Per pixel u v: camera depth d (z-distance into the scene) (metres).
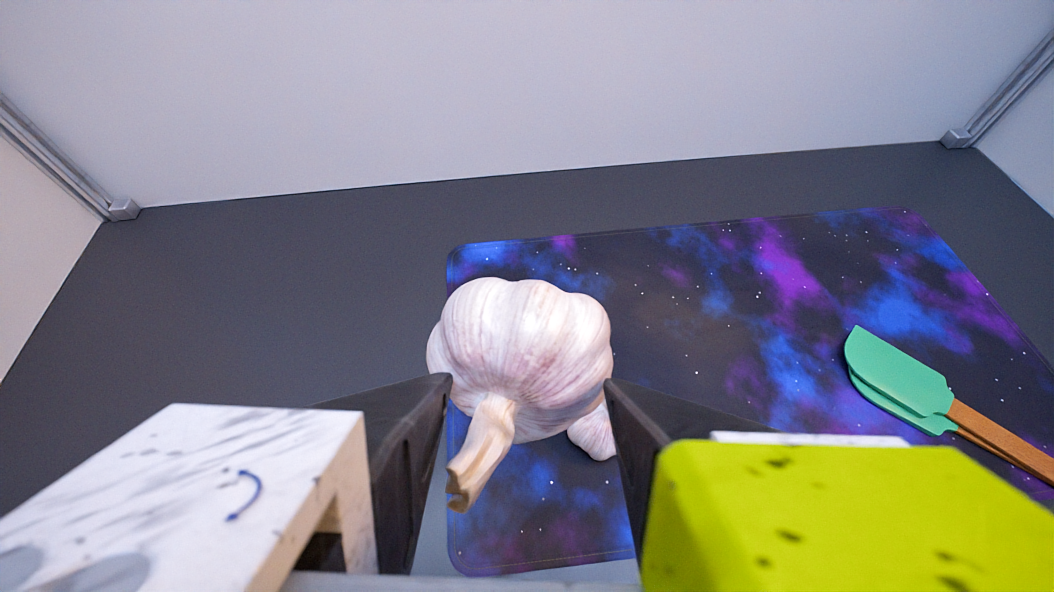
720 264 0.423
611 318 0.390
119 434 0.339
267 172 0.471
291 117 0.421
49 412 0.350
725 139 0.499
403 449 0.069
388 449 0.059
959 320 0.380
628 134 0.480
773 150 0.520
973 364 0.355
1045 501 0.295
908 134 0.519
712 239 0.442
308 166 0.470
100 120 0.402
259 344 0.384
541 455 0.322
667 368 0.360
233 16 0.344
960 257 0.423
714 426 0.072
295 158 0.460
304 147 0.450
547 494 0.306
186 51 0.362
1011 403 0.335
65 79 0.368
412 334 0.386
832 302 0.394
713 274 0.416
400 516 0.068
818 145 0.520
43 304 0.408
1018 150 0.479
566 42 0.390
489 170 0.501
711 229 0.450
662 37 0.395
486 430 0.100
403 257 0.439
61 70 0.362
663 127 0.477
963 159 0.510
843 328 0.378
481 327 0.110
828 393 0.344
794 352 0.366
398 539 0.065
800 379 0.352
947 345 0.366
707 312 0.391
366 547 0.051
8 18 0.326
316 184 0.491
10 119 0.375
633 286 0.410
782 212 0.464
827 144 0.520
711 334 0.378
